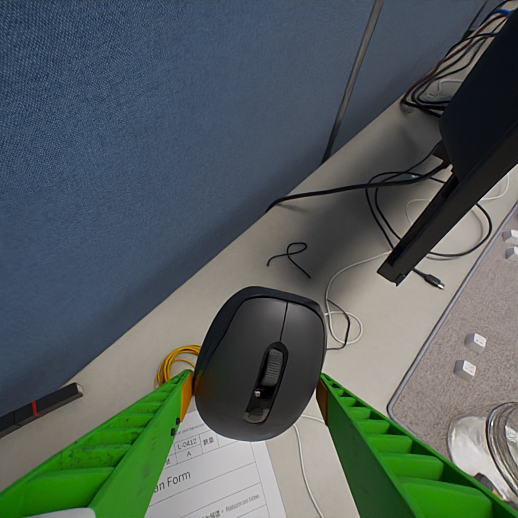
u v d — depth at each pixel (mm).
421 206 557
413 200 543
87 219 295
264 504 333
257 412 156
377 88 664
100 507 78
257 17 307
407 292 469
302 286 461
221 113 346
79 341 400
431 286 477
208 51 286
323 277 471
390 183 442
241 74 335
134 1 221
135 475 99
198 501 330
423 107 641
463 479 94
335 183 571
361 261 488
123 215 325
